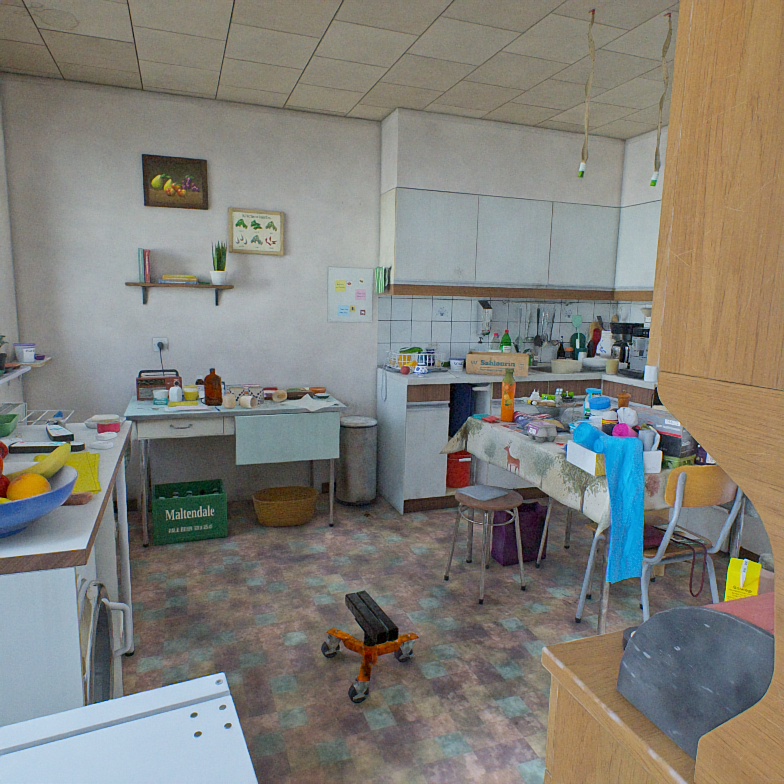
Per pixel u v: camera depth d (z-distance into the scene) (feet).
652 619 2.267
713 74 1.848
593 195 13.595
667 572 9.945
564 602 8.868
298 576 9.495
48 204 10.858
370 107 11.779
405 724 6.245
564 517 12.385
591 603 8.857
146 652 7.392
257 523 11.667
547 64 9.447
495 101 11.249
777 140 1.659
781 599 1.692
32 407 11.282
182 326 11.977
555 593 9.136
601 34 8.350
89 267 11.244
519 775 5.608
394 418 12.542
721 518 10.465
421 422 12.049
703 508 10.822
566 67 9.579
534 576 9.687
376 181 12.875
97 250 11.245
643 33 8.289
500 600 8.883
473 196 12.583
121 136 11.088
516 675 7.108
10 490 3.765
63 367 11.357
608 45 8.700
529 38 8.530
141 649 7.452
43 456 5.308
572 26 8.129
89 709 2.358
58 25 8.474
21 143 10.572
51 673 3.548
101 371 11.595
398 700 6.616
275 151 12.066
